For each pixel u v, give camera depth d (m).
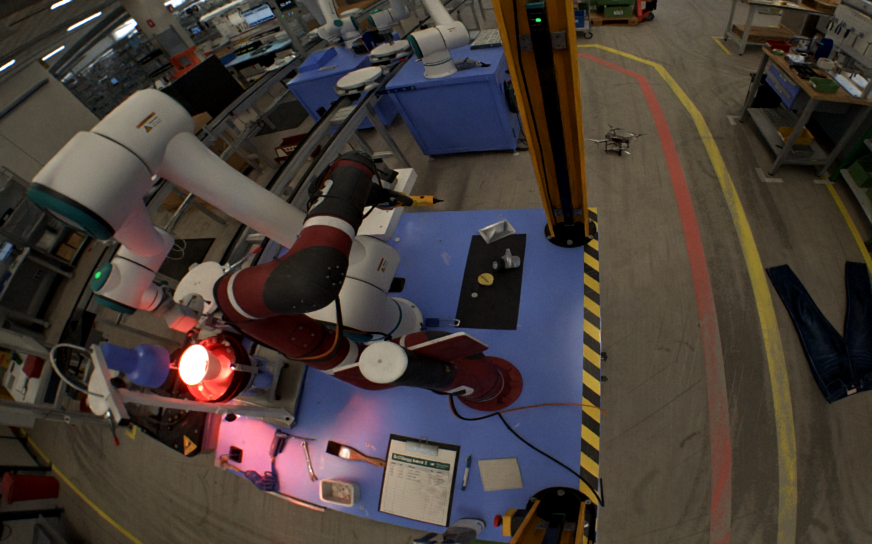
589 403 0.947
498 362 1.037
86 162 0.291
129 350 0.553
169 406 0.537
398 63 2.350
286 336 0.521
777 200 2.312
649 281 2.034
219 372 0.775
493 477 0.825
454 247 1.326
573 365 1.023
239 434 0.898
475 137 2.623
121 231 0.454
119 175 0.344
